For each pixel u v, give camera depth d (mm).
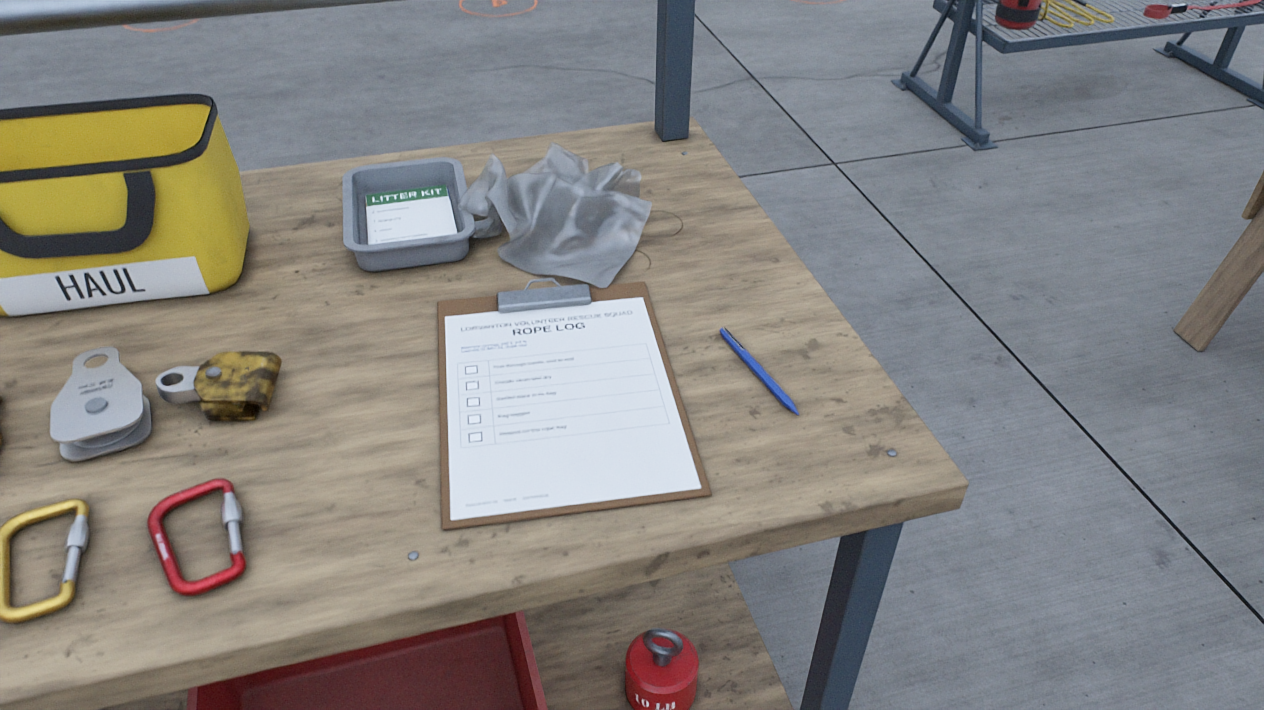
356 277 1034
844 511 777
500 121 3260
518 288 1019
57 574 722
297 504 778
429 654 1338
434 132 3192
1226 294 2219
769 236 1103
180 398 852
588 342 940
